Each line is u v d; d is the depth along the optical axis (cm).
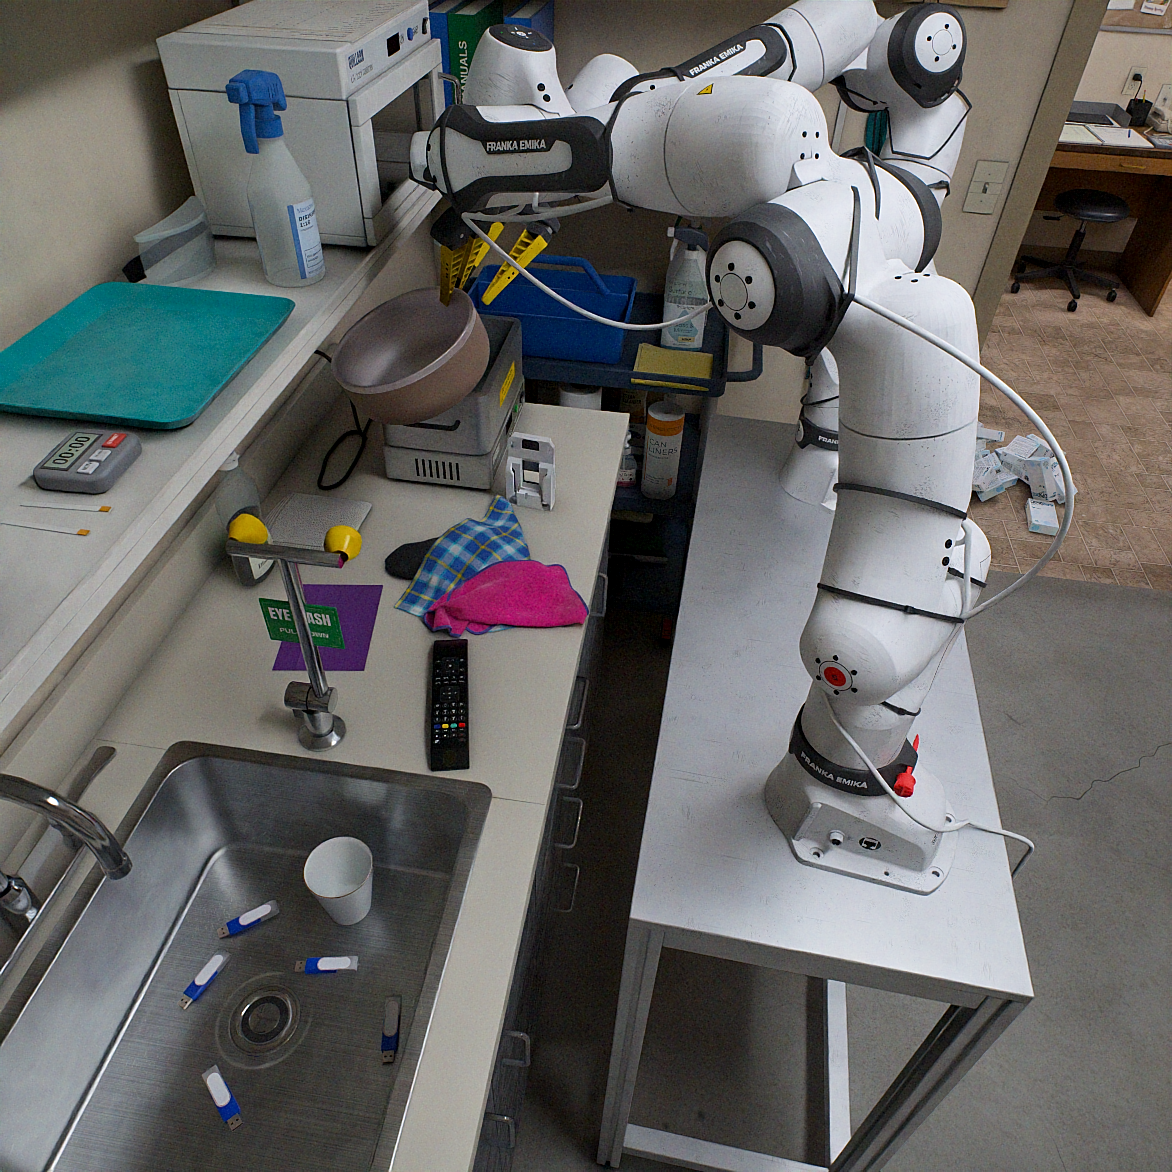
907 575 73.1
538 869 129.9
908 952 91.6
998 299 217.6
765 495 152.1
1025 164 197.0
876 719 86.9
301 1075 98.7
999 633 259.6
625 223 220.0
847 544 75.7
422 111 132.8
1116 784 220.0
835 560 77.0
